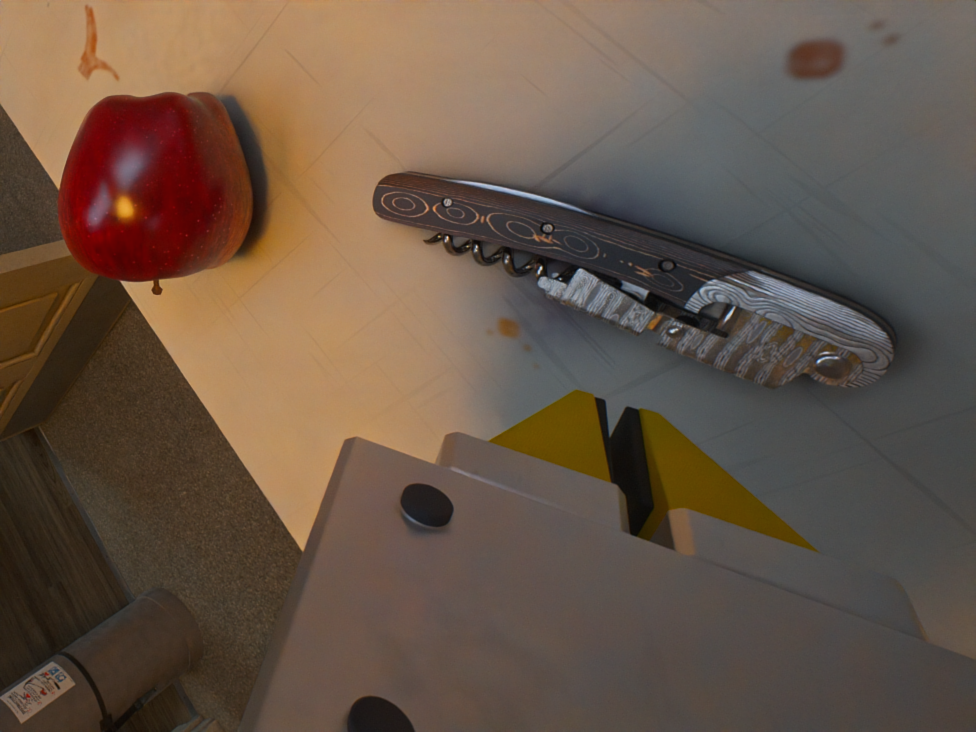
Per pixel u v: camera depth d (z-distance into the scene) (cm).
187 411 163.7
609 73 17.7
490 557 8.5
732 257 16.2
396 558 8.5
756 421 16.8
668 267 16.7
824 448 15.9
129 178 23.2
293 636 7.6
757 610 7.9
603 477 10.8
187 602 177.7
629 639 7.6
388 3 21.7
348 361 25.3
